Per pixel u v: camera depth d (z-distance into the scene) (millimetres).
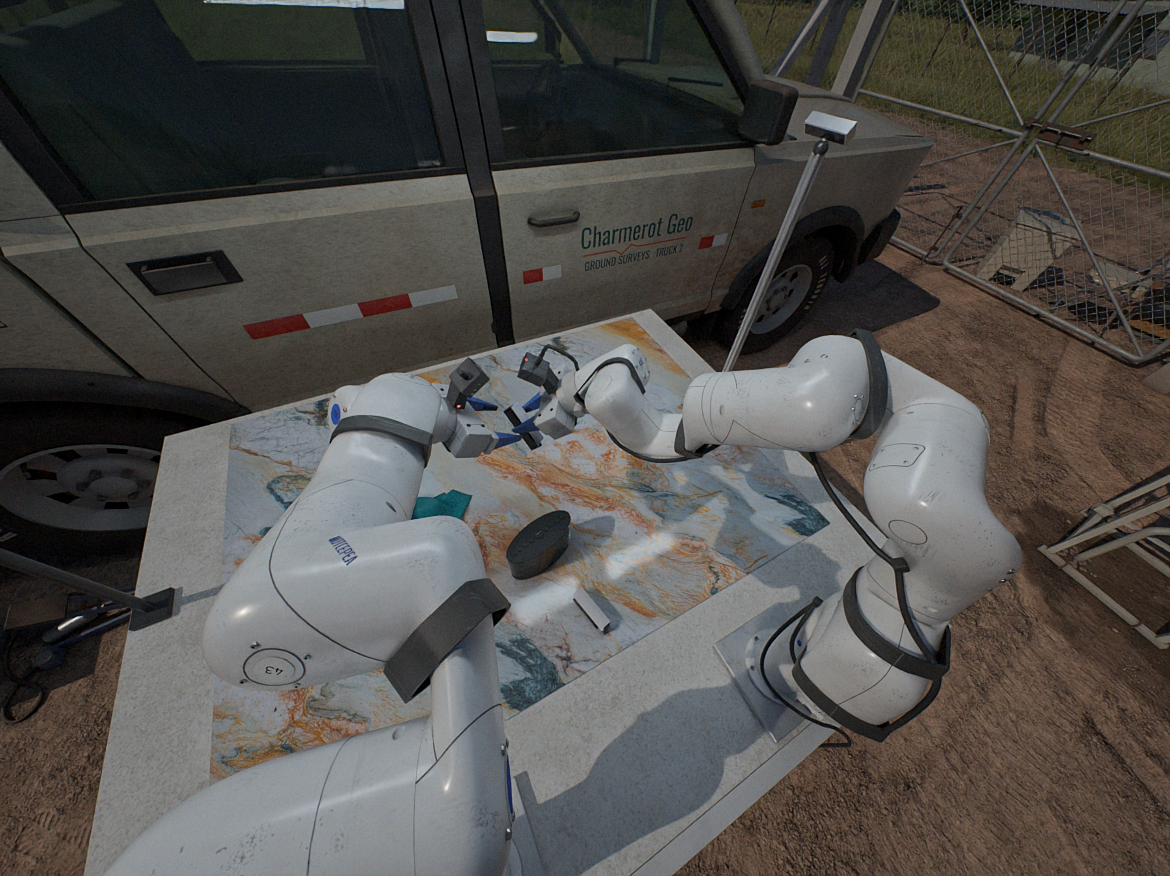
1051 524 1886
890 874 1096
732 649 747
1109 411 2460
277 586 198
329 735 638
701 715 691
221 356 1116
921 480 308
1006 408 2414
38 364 940
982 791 1225
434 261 1204
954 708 1367
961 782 1236
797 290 2402
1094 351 2892
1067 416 2402
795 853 1113
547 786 618
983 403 2430
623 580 832
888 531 334
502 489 956
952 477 304
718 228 1641
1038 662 1480
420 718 217
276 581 199
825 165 1660
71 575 608
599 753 648
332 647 198
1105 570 1745
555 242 1346
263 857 158
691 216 1533
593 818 598
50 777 1111
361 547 217
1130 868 1130
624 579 834
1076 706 1392
